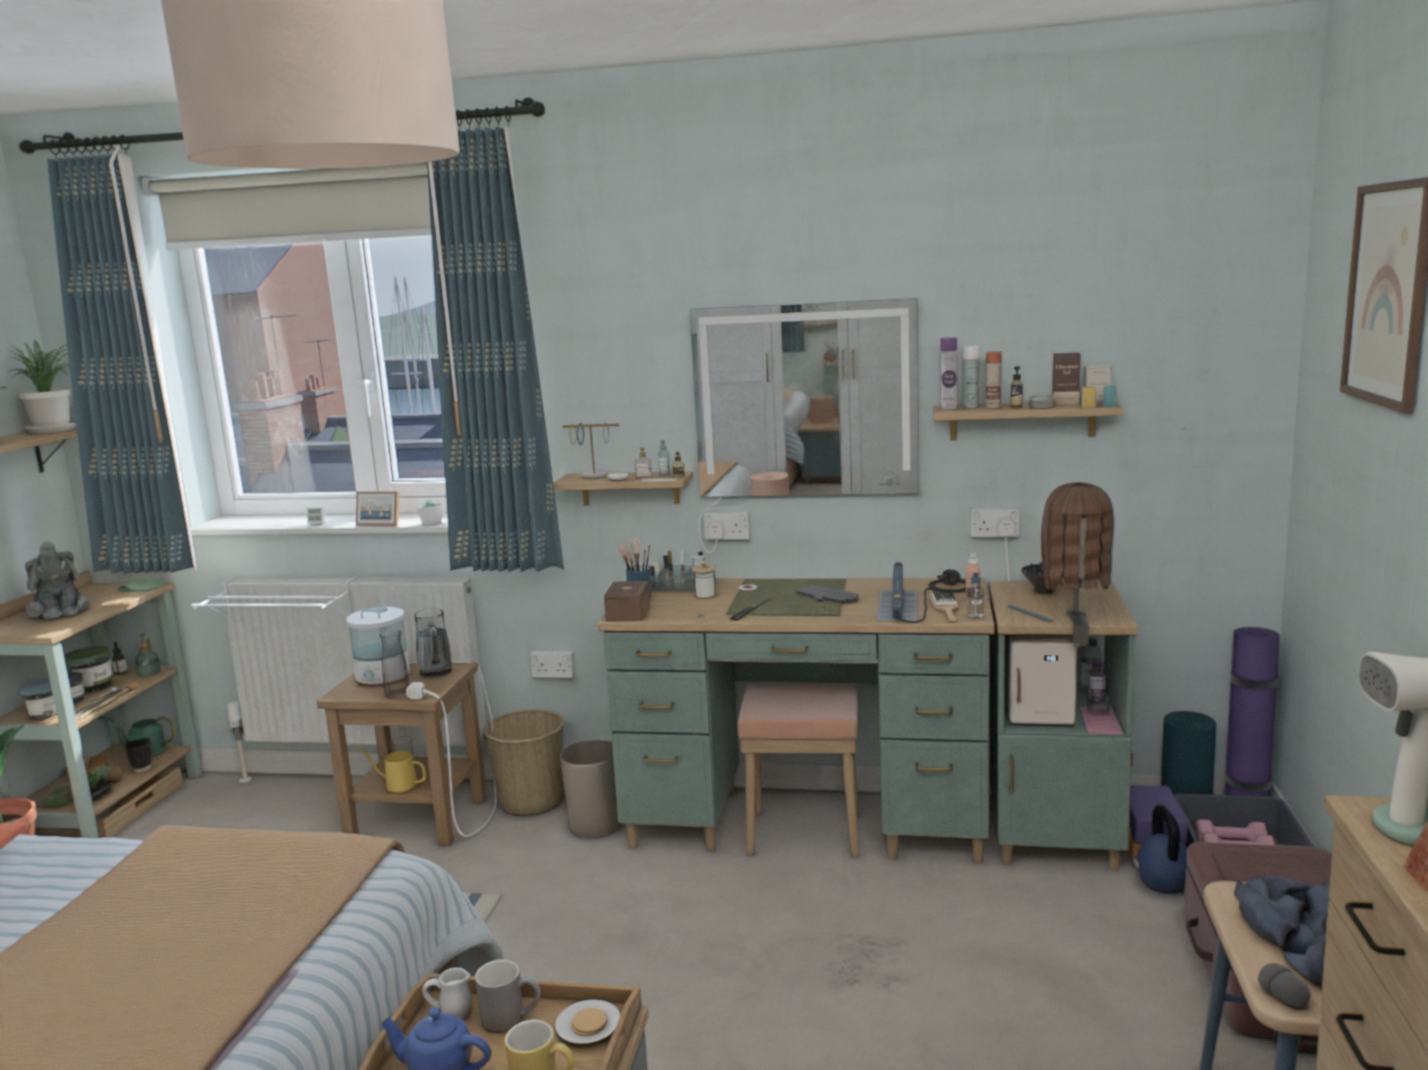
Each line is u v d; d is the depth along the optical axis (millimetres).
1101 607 3235
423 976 2253
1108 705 3378
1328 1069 1827
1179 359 3340
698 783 3418
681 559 3687
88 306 3728
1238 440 3366
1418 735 1618
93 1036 1813
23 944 2079
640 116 3442
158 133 3726
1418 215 2476
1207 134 3184
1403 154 2588
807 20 2898
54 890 2320
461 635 3871
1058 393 3349
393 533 3930
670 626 3307
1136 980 2807
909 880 3295
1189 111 3178
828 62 3311
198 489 4106
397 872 2299
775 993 2827
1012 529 3489
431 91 1260
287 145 1437
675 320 3574
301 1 1154
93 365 3793
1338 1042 1780
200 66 1185
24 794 3896
